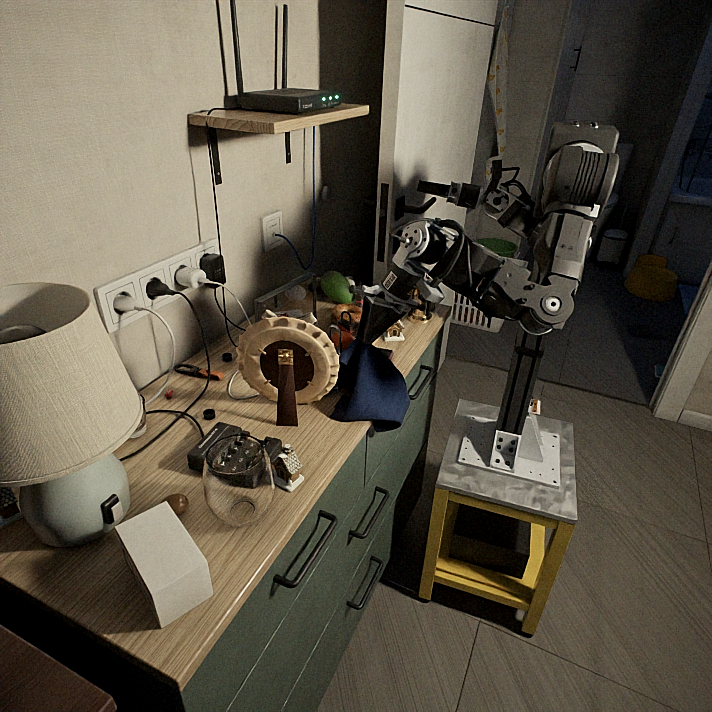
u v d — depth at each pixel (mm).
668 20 3476
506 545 1318
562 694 1255
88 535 635
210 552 637
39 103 662
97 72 722
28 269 701
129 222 832
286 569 730
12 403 489
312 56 1187
